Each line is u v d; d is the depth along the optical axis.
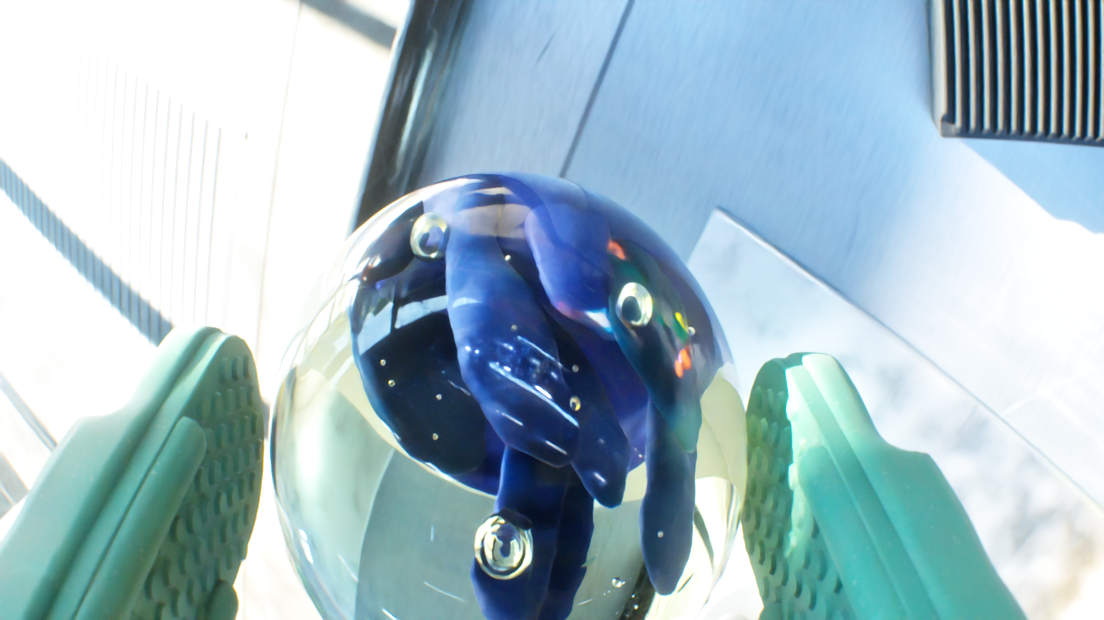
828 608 0.076
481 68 0.464
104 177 1.905
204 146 1.704
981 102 0.314
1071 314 0.359
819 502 0.076
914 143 0.369
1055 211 0.346
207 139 1.688
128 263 1.986
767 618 0.091
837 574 0.075
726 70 0.396
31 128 2.000
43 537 0.057
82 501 0.062
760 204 0.416
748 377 0.446
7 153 2.116
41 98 1.931
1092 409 0.370
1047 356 0.374
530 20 0.441
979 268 0.376
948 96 0.321
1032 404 0.387
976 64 0.310
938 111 0.330
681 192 0.431
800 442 0.088
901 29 0.351
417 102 0.443
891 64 0.359
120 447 0.070
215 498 0.088
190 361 0.087
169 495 0.069
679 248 0.444
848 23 0.361
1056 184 0.341
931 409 0.407
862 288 0.409
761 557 0.100
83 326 2.221
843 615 0.072
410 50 0.425
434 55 0.430
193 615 0.079
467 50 0.463
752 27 0.382
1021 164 0.346
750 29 0.383
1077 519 0.387
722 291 0.433
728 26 0.387
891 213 0.387
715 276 0.432
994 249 0.369
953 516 0.070
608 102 0.428
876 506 0.073
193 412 0.082
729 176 0.417
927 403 0.407
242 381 0.099
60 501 0.062
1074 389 0.372
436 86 0.463
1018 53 0.298
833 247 0.408
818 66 0.376
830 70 0.374
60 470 0.066
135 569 0.060
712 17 0.388
